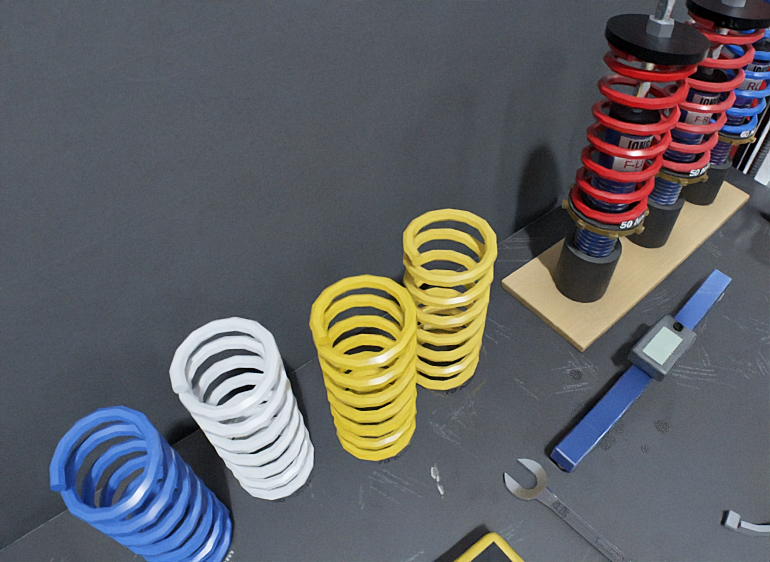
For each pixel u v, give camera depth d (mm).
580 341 604
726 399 552
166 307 471
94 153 343
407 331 399
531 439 538
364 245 602
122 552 467
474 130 599
